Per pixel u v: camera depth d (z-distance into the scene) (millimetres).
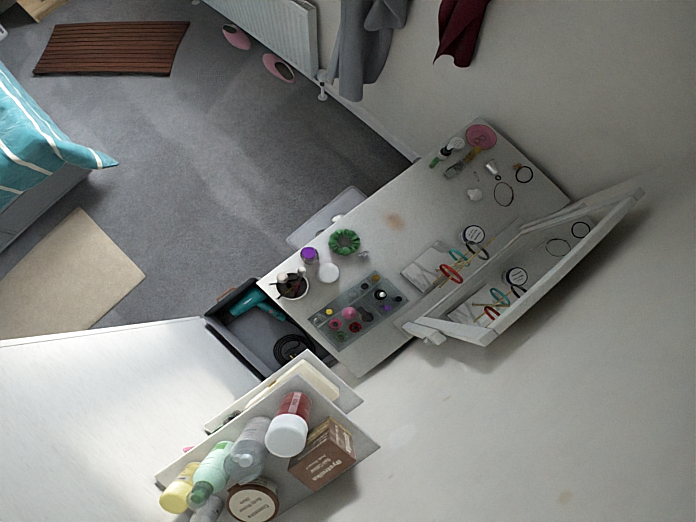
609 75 768
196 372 1284
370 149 2027
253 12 1697
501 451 414
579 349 489
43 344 735
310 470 533
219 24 2120
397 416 742
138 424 782
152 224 1988
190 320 1708
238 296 1943
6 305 1933
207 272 1961
